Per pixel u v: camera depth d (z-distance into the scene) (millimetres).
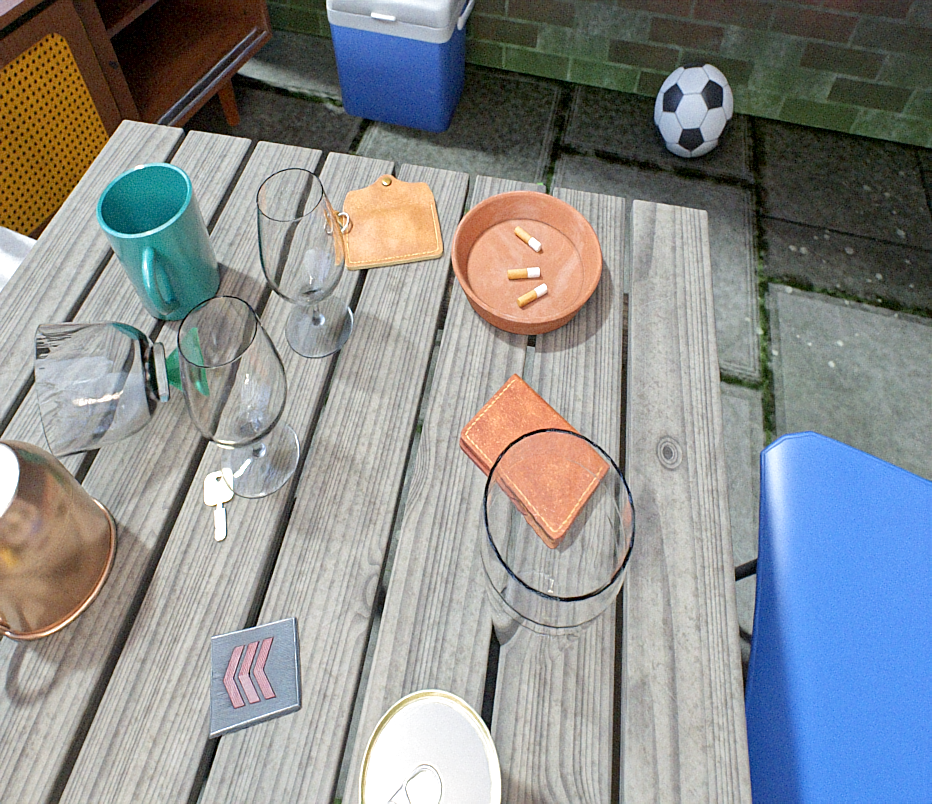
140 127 749
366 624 448
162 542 489
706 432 530
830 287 1587
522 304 588
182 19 1933
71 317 603
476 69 2095
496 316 563
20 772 399
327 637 442
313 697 422
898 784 628
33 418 536
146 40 1870
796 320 1530
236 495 499
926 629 708
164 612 451
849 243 1668
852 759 637
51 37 1296
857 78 1808
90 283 623
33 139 1320
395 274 625
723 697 423
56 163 1383
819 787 621
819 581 733
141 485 504
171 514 497
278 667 429
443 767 323
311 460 516
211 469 511
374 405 544
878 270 1617
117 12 1550
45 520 402
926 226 1703
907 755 643
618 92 2029
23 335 583
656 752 405
